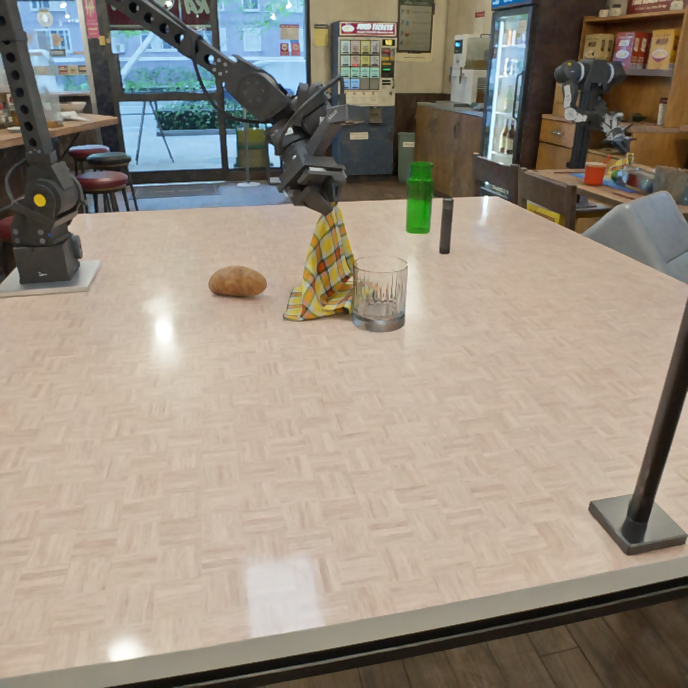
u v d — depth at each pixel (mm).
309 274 927
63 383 739
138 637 409
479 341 860
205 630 415
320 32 6091
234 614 428
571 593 467
